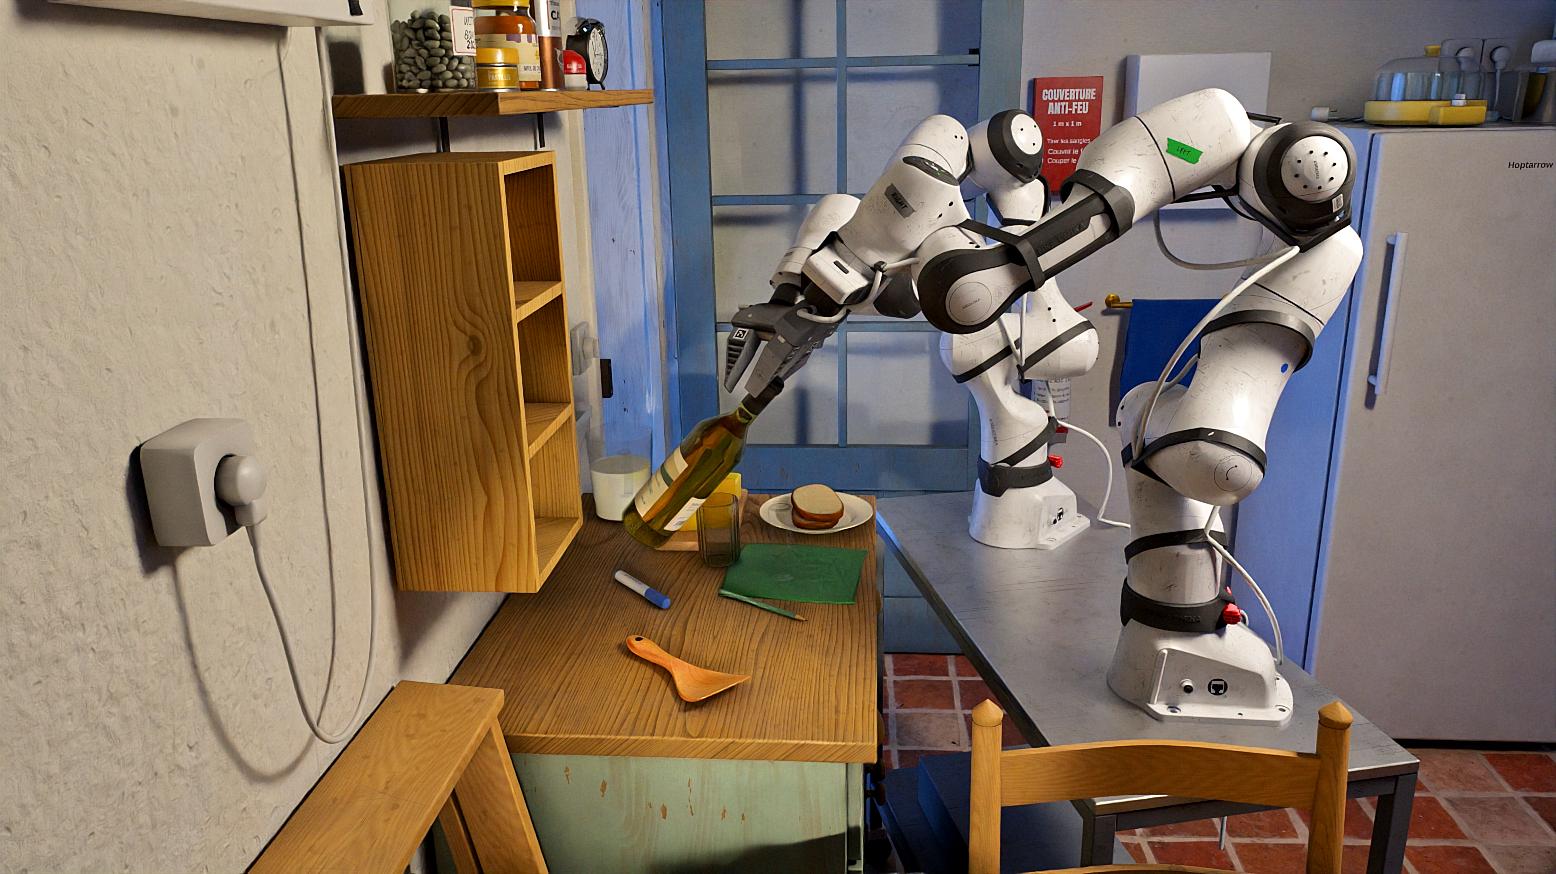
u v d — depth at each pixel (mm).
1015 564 1851
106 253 793
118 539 807
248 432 889
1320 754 1152
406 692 1244
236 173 951
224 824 939
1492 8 2829
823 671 1416
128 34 815
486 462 1210
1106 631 1619
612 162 2945
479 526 1233
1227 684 1390
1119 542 1930
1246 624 1679
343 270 1067
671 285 3028
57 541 745
